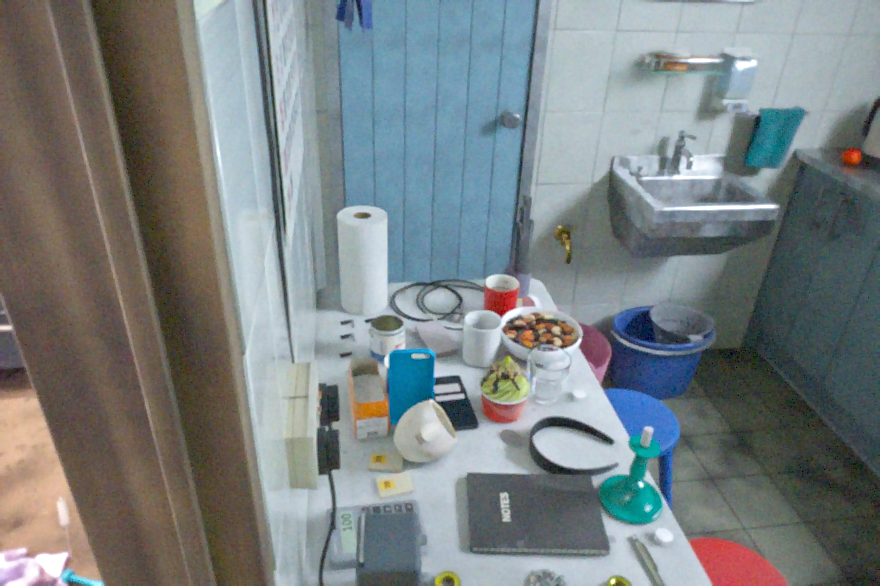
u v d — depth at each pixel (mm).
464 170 2170
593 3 1976
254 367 522
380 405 1130
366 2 1553
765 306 2593
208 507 514
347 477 1078
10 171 364
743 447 2241
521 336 1364
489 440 1167
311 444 736
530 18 1956
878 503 2043
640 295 2557
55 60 339
